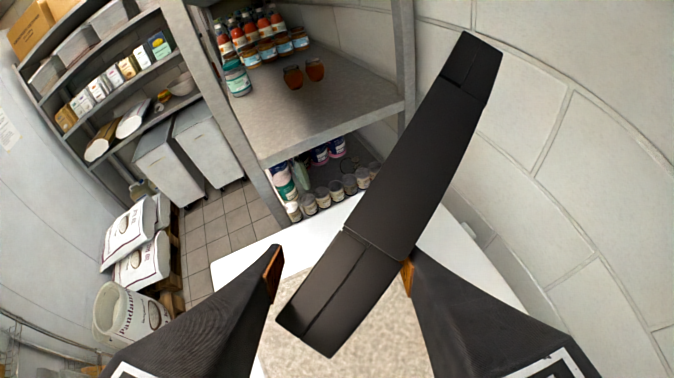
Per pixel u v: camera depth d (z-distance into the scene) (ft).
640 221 0.388
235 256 1.730
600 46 0.374
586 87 0.537
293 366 1.144
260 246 1.749
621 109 0.395
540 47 0.677
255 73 2.902
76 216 3.858
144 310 3.090
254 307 0.211
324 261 0.257
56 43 2.647
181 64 5.498
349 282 0.248
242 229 5.436
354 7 1.983
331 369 1.102
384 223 0.257
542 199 1.047
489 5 0.803
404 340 1.130
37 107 2.634
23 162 2.313
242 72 2.306
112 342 2.785
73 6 2.026
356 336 1.207
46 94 2.664
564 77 0.635
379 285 0.243
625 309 0.434
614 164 0.508
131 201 6.732
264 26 3.240
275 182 2.865
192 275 4.844
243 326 0.179
